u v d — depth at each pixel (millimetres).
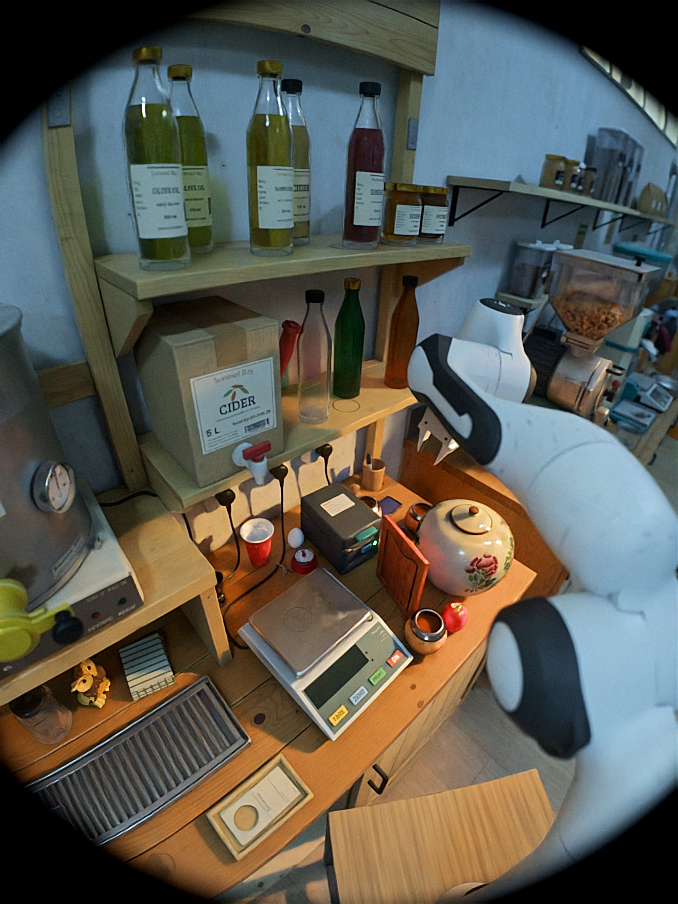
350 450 1275
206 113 582
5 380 365
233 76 577
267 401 651
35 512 422
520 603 320
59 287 561
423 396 545
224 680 772
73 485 469
